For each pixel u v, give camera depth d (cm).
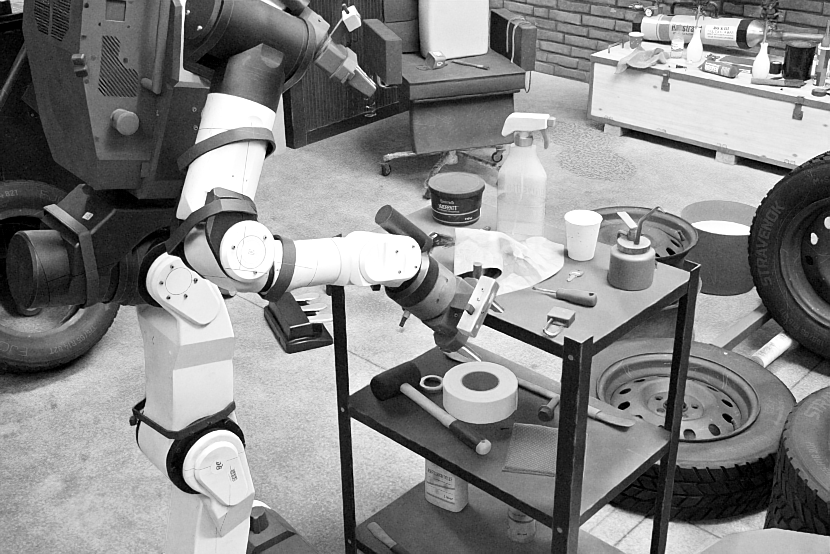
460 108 427.1
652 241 323.5
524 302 182.9
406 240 147.5
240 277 130.3
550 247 201.1
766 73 457.3
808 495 204.5
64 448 283.5
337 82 191.9
